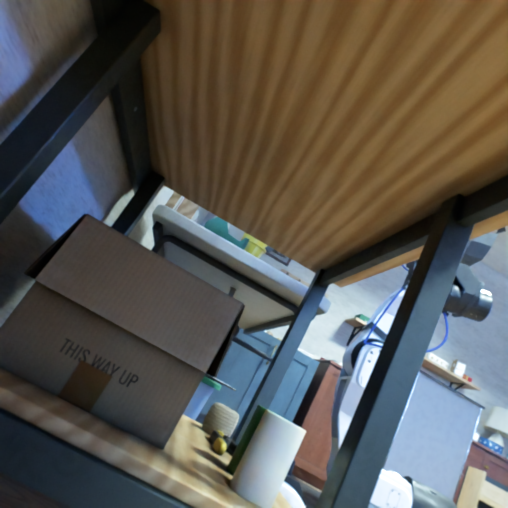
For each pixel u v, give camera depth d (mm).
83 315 588
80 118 564
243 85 666
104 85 575
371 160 677
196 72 694
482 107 492
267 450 577
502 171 564
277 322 1847
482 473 2670
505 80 449
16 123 571
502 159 546
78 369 571
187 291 628
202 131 857
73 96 544
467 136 540
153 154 1083
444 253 611
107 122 830
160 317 603
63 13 536
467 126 526
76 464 454
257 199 1020
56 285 572
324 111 629
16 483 773
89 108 572
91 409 566
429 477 2079
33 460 446
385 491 1157
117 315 585
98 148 858
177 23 614
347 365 1361
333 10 474
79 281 583
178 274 632
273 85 632
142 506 458
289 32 531
